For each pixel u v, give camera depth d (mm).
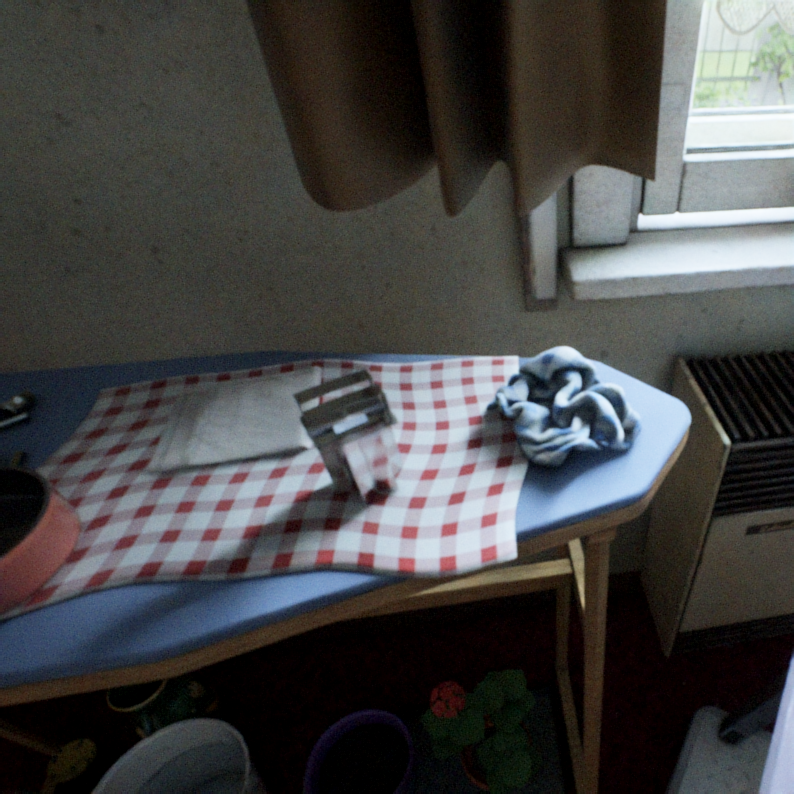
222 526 409
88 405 511
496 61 439
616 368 872
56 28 492
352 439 382
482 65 432
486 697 919
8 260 614
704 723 994
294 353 574
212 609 362
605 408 468
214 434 476
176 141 565
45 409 506
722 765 945
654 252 705
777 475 762
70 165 564
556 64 388
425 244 682
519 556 427
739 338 873
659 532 1033
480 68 428
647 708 1163
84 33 498
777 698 807
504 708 951
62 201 584
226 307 692
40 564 362
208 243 637
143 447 470
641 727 1136
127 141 558
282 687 1189
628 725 1138
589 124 468
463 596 646
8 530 393
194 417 493
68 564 385
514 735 930
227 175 593
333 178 393
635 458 466
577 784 1034
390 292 717
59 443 474
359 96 376
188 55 521
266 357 568
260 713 1150
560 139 427
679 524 907
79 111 536
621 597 1353
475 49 411
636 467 458
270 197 615
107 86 526
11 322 661
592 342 829
